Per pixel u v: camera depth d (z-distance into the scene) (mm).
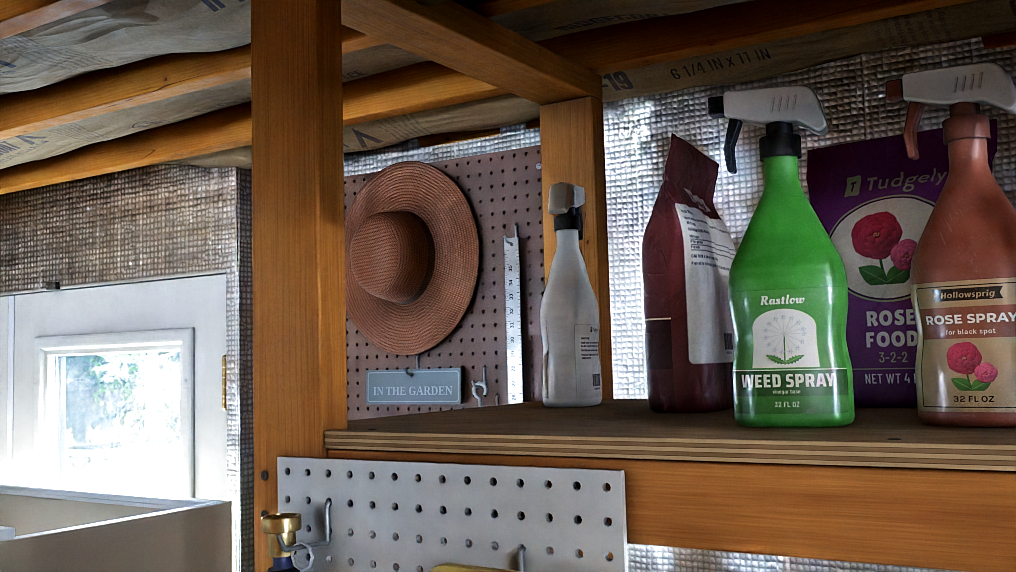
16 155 1976
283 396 921
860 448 644
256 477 935
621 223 1679
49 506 2065
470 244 1793
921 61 1429
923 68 1427
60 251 2312
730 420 883
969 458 609
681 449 710
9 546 1414
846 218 1044
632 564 1633
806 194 1509
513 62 1247
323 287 910
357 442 874
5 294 2431
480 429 859
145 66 1499
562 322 1193
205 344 2038
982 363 729
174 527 1650
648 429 804
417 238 1805
